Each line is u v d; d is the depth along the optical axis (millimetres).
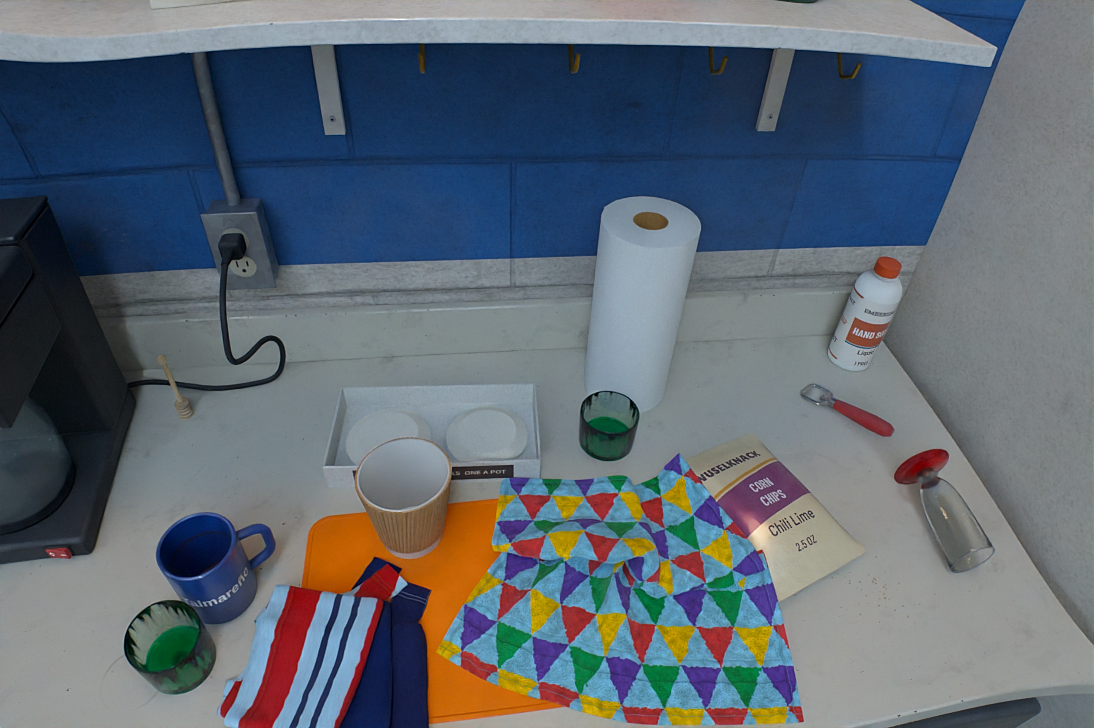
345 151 822
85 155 770
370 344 999
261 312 947
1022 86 807
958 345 979
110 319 920
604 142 859
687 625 717
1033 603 747
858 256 1040
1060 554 787
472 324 999
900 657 698
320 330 970
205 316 935
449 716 637
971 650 703
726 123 864
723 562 765
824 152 911
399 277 953
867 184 954
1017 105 819
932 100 875
